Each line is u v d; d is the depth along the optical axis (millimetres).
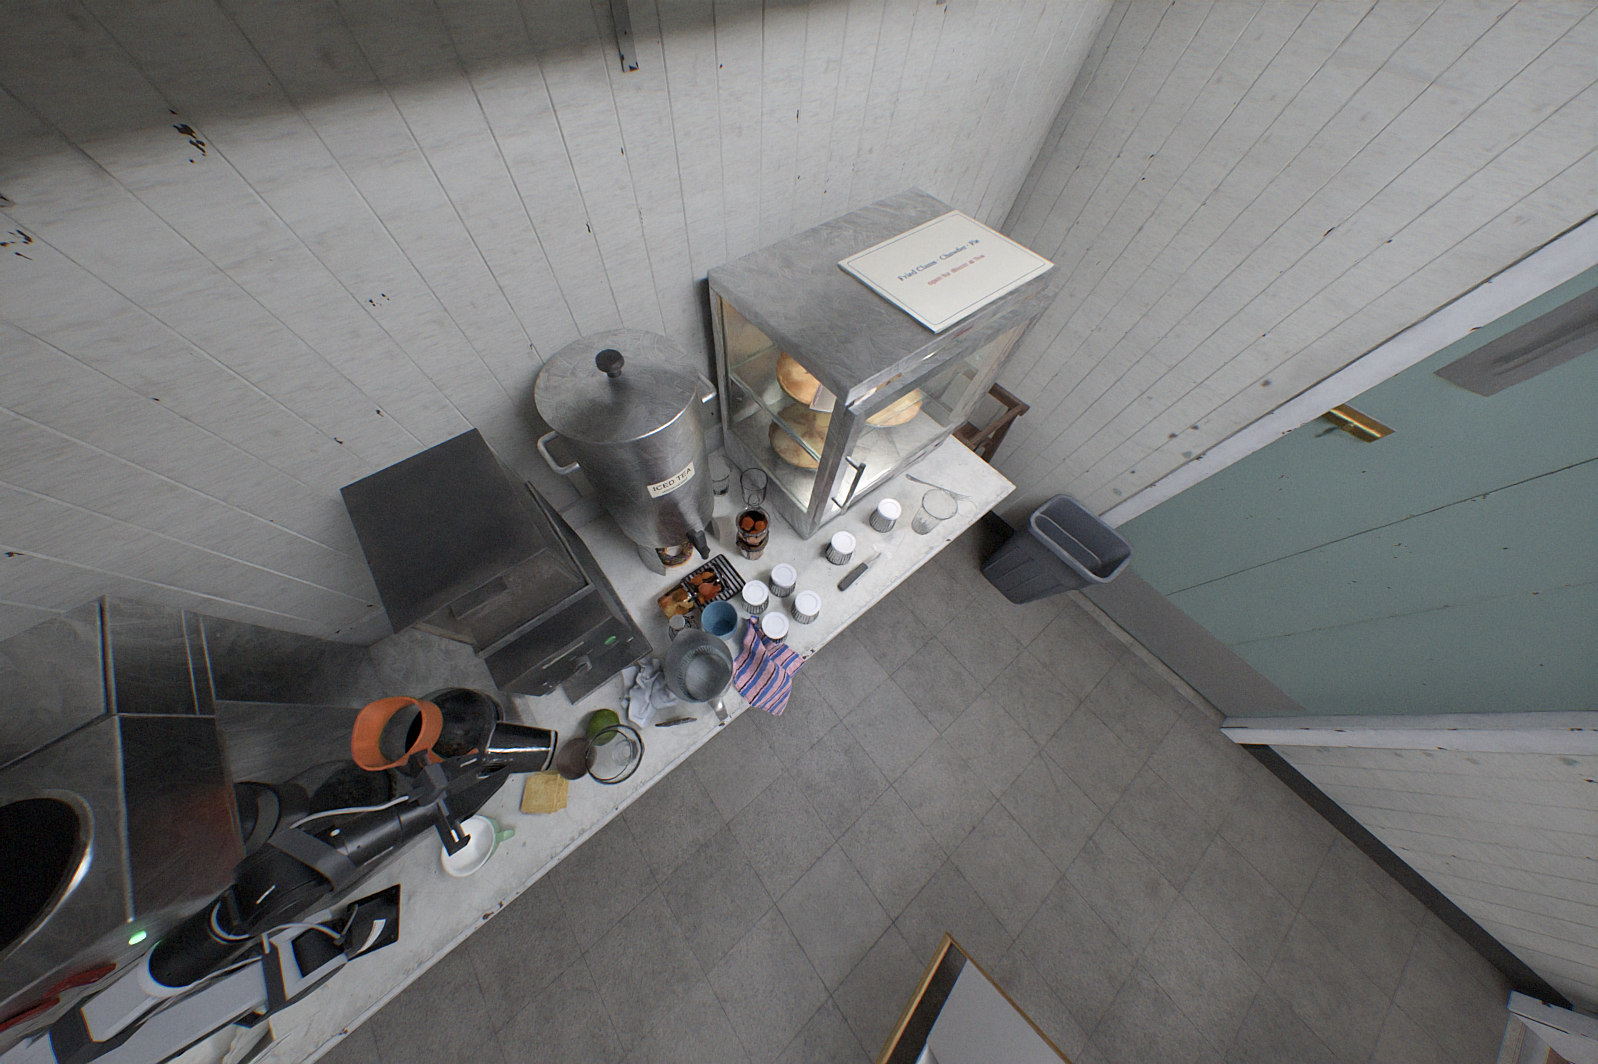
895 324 664
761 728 1627
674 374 582
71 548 510
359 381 566
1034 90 956
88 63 313
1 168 322
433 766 494
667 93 544
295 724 674
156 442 487
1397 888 1445
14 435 420
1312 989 1320
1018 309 743
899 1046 1237
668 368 585
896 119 785
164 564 583
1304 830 1518
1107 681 1746
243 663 609
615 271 670
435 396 641
